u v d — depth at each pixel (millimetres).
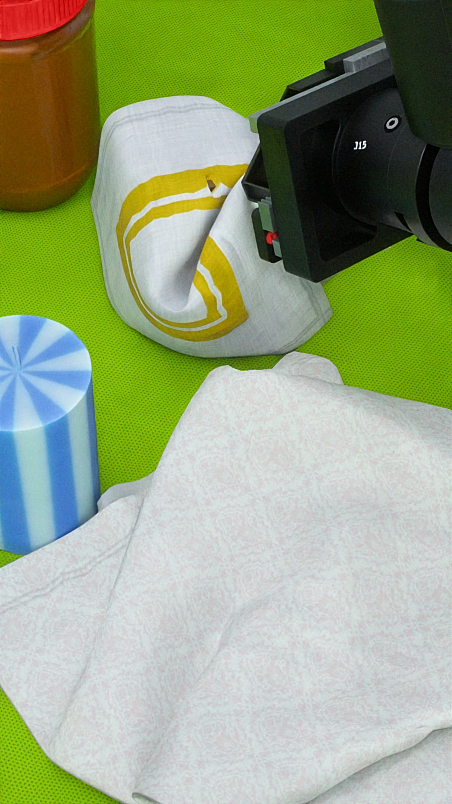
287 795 707
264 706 736
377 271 920
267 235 722
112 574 789
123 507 793
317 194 716
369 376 876
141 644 752
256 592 781
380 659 758
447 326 897
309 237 702
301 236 701
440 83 602
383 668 755
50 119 883
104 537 796
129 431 852
